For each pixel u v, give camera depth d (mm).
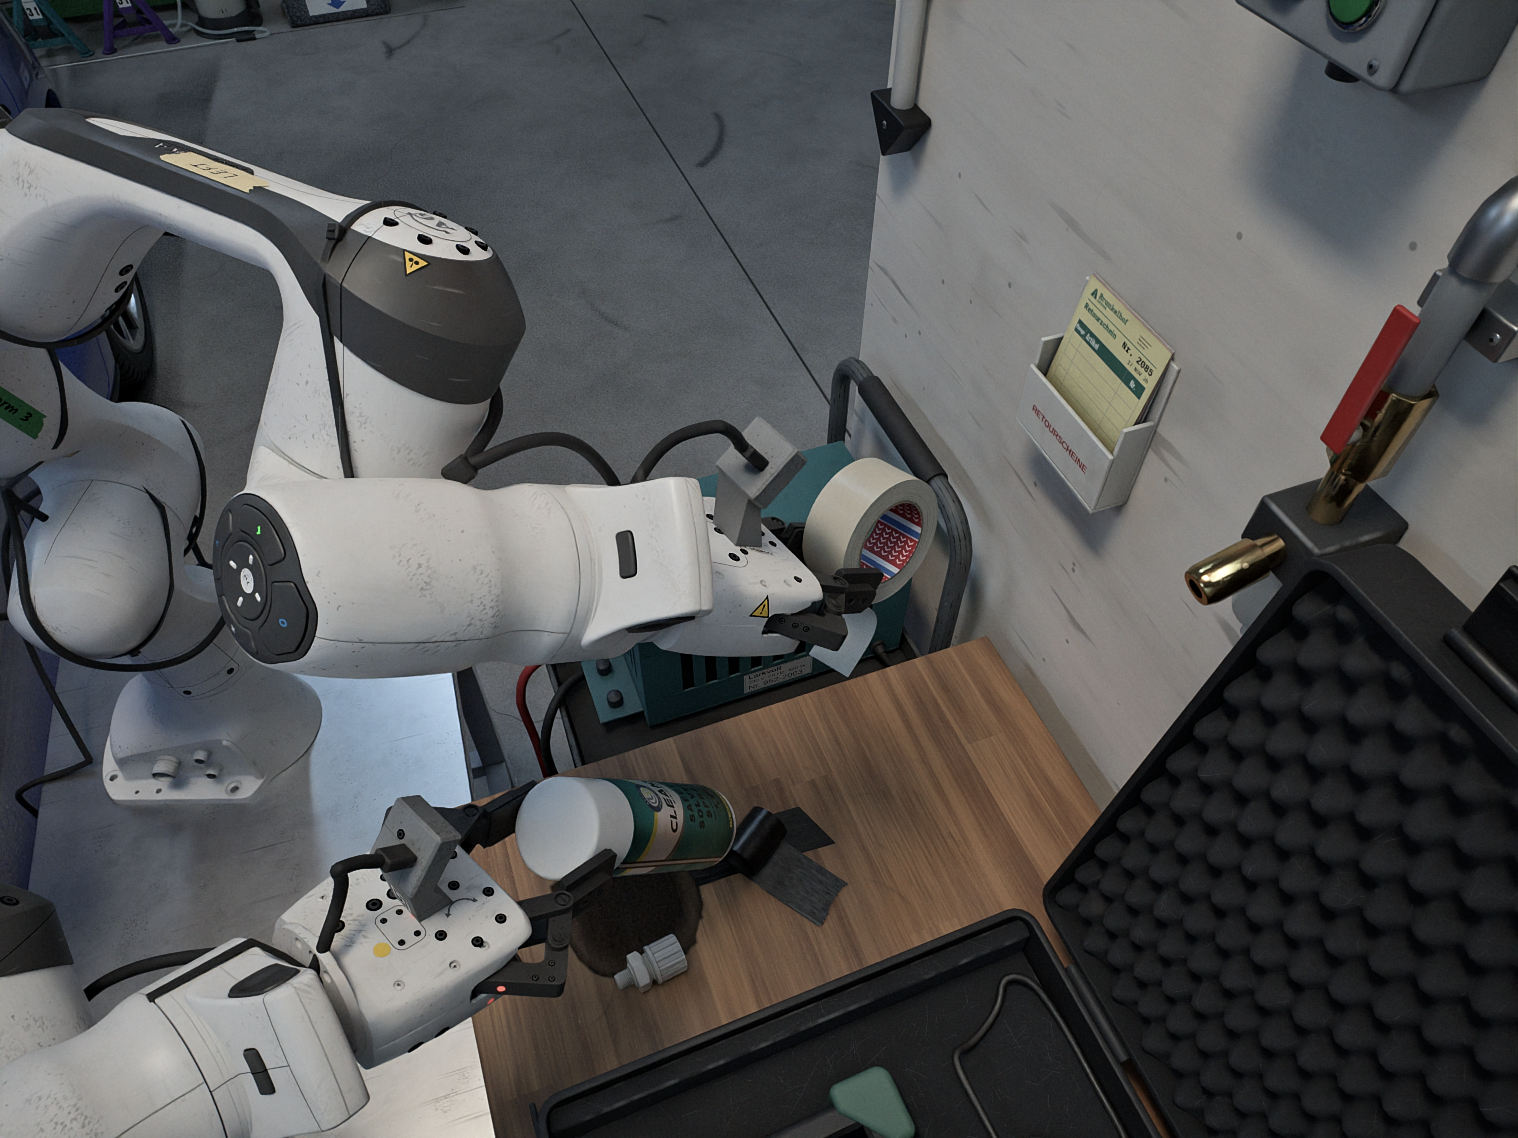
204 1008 446
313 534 397
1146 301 729
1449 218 503
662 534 463
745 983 822
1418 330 479
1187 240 675
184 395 2564
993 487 1019
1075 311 793
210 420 2506
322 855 1057
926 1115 733
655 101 3555
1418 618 489
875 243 1122
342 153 3318
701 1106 736
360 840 1068
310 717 1140
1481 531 532
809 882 875
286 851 1059
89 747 1135
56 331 537
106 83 3612
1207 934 648
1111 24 686
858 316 2788
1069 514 901
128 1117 419
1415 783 494
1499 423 507
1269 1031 608
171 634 916
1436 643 479
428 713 1166
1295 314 608
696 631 532
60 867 1047
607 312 2792
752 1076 749
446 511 435
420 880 502
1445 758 493
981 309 947
